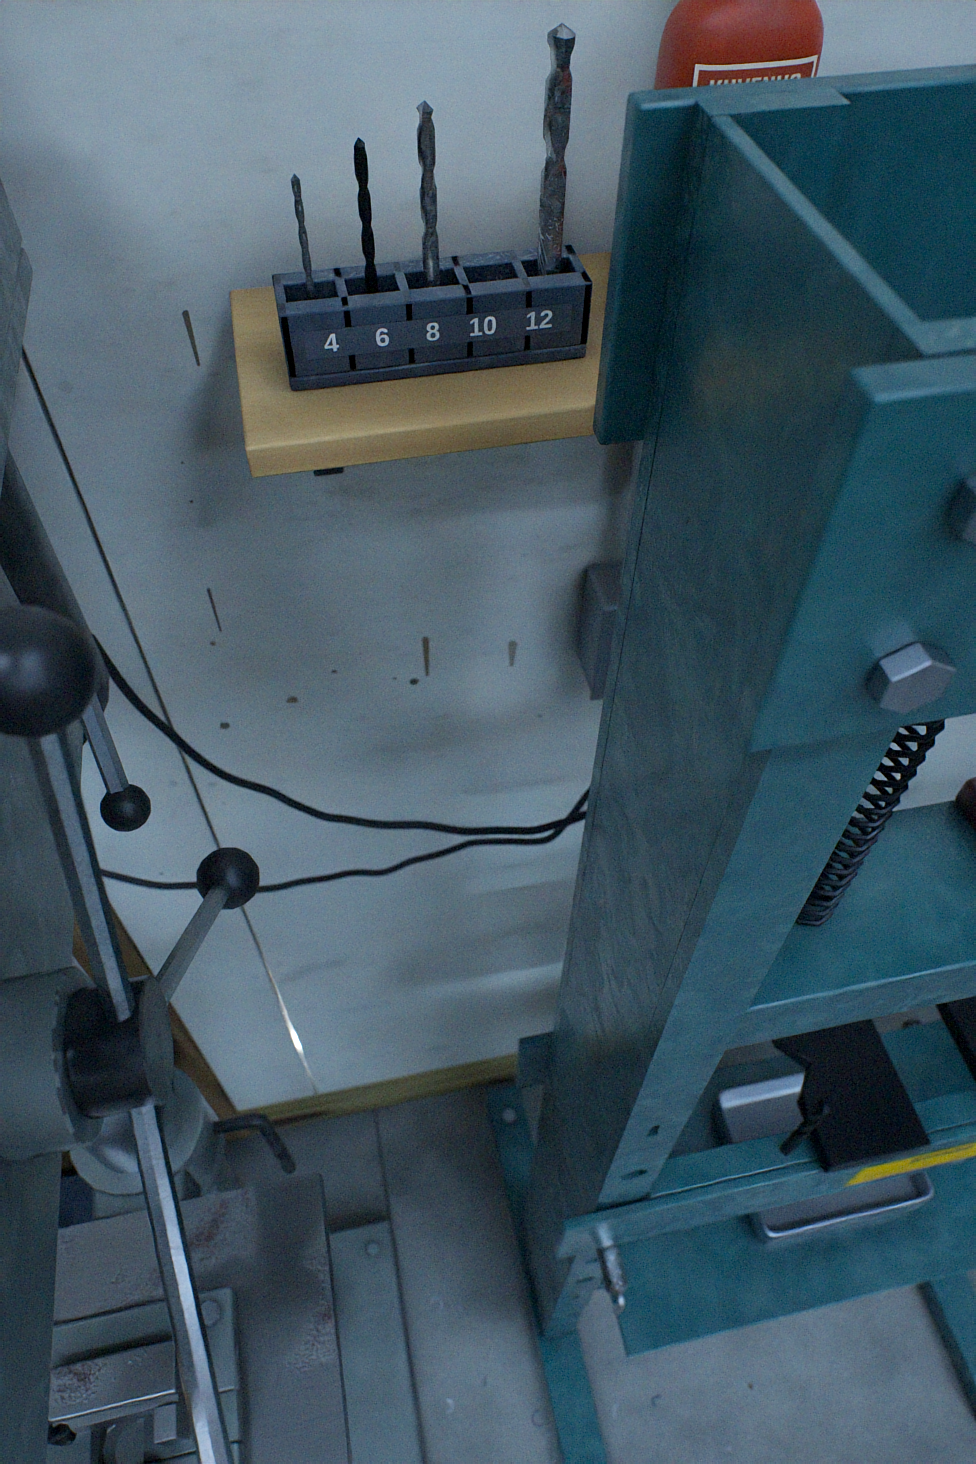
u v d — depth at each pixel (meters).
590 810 0.580
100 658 0.599
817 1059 0.858
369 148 0.513
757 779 0.329
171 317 0.559
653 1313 1.057
